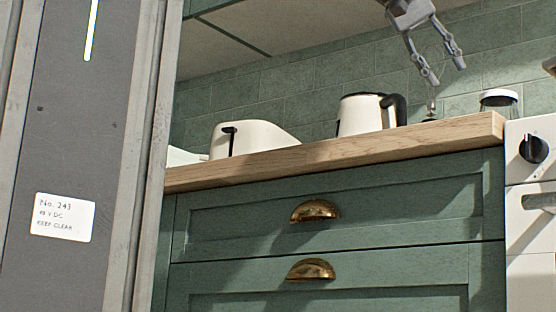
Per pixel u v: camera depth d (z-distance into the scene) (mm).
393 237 1297
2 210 611
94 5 683
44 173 631
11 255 605
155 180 678
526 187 1155
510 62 1902
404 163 1322
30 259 611
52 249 621
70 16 671
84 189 644
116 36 687
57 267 620
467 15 2014
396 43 2132
